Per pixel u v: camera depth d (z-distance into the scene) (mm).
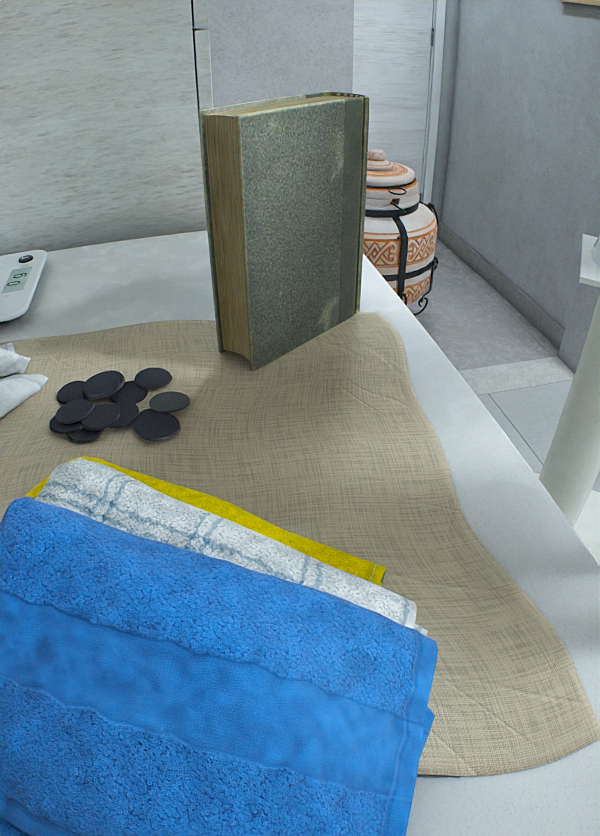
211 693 187
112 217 705
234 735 179
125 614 203
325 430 400
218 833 160
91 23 554
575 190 1865
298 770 179
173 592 211
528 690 243
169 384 446
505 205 2344
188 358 475
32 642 200
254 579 230
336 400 427
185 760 172
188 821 161
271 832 165
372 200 1830
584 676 246
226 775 171
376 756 197
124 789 165
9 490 353
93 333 510
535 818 193
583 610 277
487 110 2309
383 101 2531
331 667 208
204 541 260
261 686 190
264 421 409
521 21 1888
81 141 636
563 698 238
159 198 705
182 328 514
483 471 366
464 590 292
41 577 213
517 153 2169
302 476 365
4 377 457
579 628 269
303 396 431
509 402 1871
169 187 699
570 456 1170
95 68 587
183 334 505
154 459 378
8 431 401
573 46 1652
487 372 2012
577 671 249
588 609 277
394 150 2696
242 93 1175
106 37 568
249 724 182
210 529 267
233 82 1155
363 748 195
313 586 253
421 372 456
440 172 2817
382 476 363
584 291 1871
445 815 199
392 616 257
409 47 2387
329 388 439
